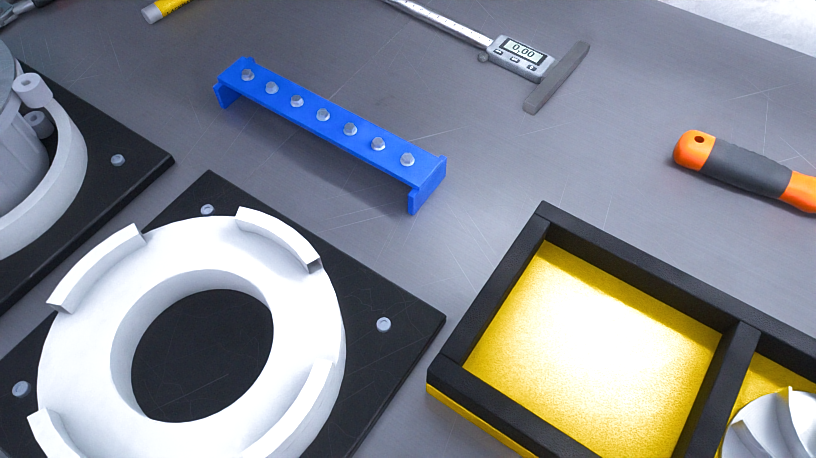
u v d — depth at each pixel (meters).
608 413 0.346
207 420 0.324
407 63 0.541
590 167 0.471
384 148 0.447
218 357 0.377
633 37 0.555
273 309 0.360
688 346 0.368
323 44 0.557
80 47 0.560
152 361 0.376
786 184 0.433
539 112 0.505
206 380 0.369
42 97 0.393
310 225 0.445
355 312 0.392
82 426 0.323
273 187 0.465
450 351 0.342
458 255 0.429
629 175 0.466
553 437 0.315
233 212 0.438
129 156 0.470
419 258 0.428
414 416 0.366
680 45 0.548
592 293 0.389
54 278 0.424
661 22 0.567
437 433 0.360
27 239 0.423
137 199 0.461
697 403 0.339
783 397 0.338
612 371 0.360
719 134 0.488
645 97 0.513
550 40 0.555
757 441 0.320
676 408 0.347
